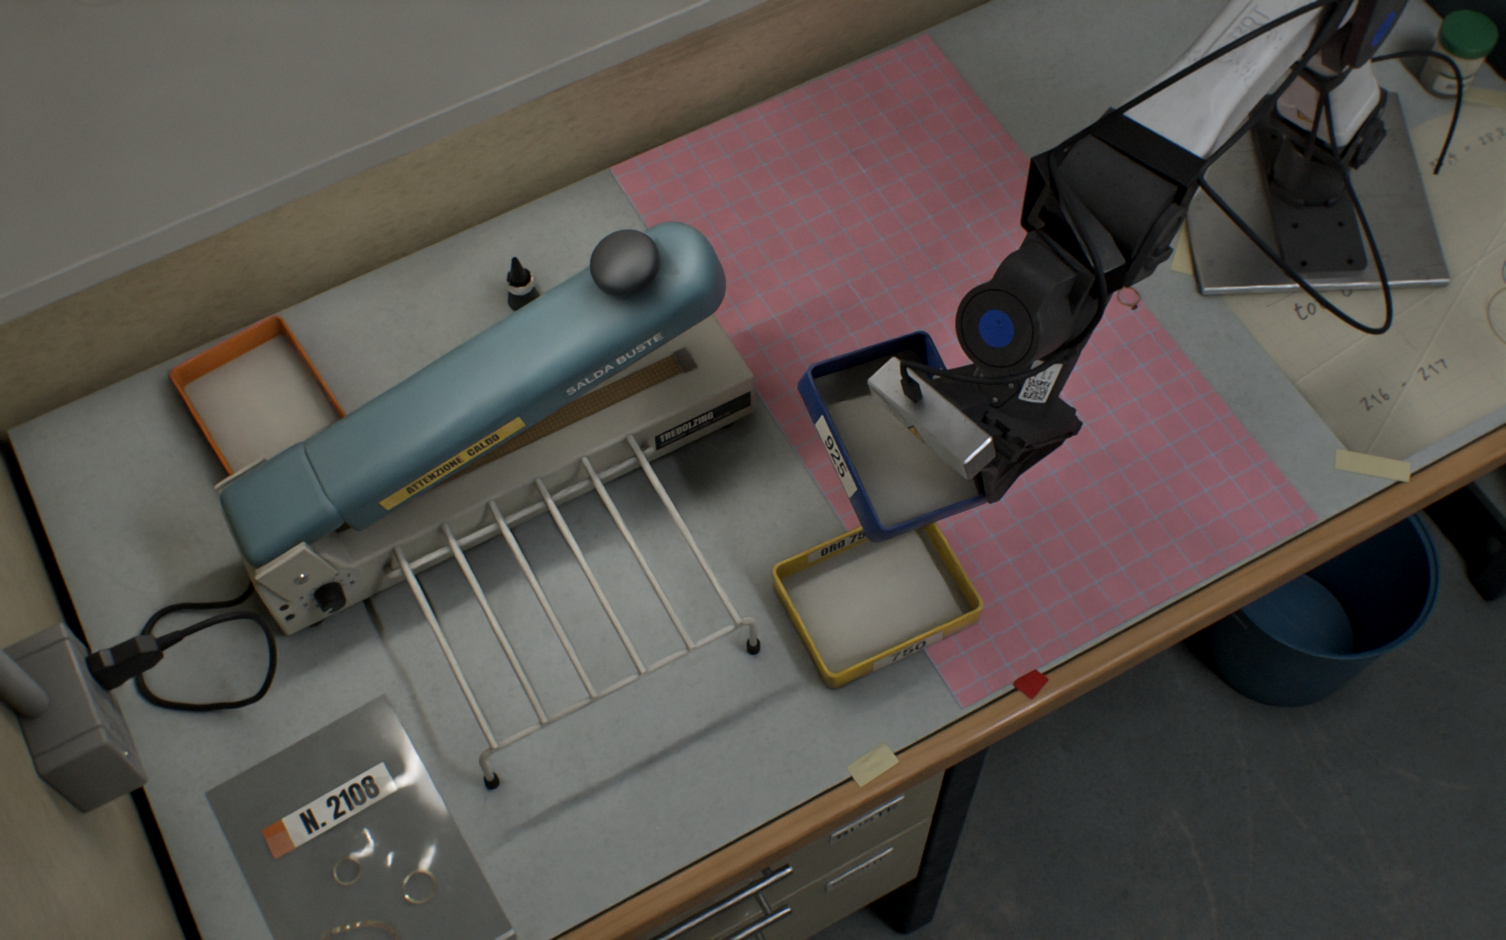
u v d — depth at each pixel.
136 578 1.353
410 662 1.313
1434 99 1.561
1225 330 1.443
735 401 1.371
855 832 1.526
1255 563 1.337
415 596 1.267
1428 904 2.094
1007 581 1.333
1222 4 1.623
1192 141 1.020
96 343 1.416
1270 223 1.484
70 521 1.380
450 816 1.251
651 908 1.216
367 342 1.458
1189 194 1.023
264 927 1.216
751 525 1.364
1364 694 2.229
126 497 1.389
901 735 1.275
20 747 1.038
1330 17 1.038
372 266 1.514
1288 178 1.464
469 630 1.325
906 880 1.810
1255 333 1.441
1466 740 2.195
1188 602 1.322
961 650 1.306
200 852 1.243
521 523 1.358
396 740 1.281
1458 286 1.459
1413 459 1.379
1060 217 1.051
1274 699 2.196
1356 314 1.448
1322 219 1.473
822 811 1.248
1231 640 2.131
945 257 1.486
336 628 1.328
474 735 1.282
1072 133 1.551
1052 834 2.148
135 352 1.449
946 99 1.573
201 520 1.377
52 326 1.375
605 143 1.539
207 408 1.422
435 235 1.523
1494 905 2.092
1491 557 2.321
